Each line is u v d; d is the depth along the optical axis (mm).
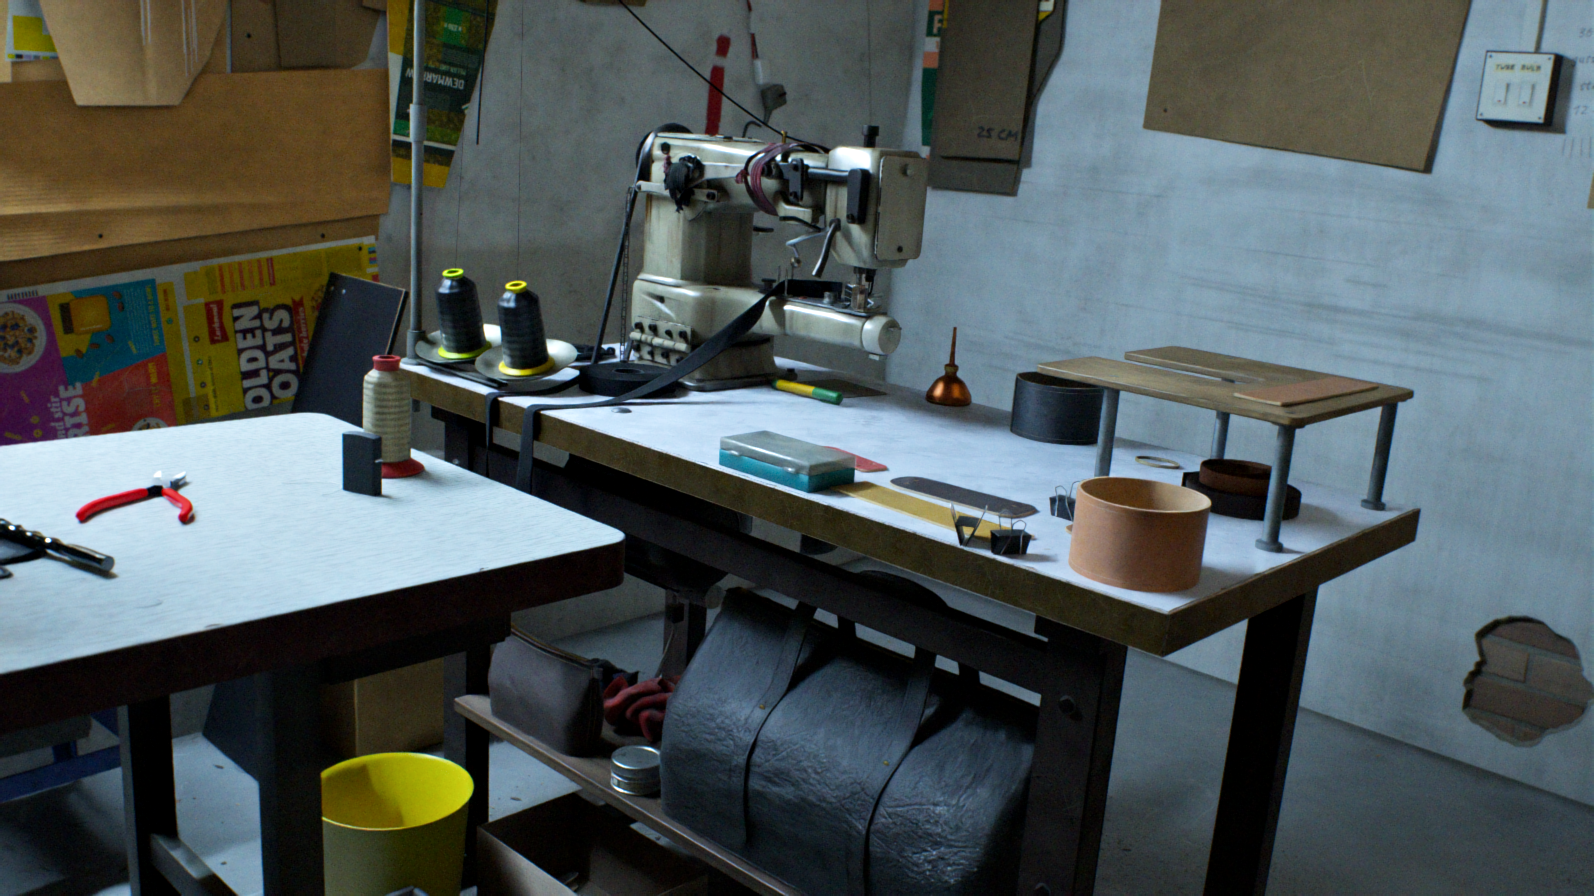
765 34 3046
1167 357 1556
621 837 1984
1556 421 2484
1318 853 2287
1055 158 3151
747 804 1534
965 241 3356
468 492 1305
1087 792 1242
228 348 2310
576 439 1624
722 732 1558
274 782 1170
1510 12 2446
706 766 1576
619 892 2005
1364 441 2739
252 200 2275
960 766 1391
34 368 2091
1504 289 2518
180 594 993
